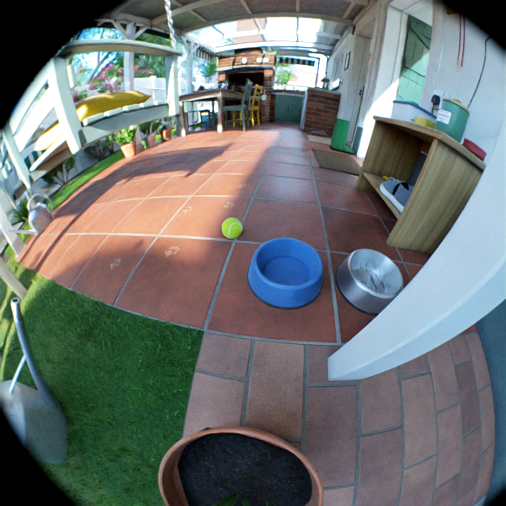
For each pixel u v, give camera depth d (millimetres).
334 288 469
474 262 71
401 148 714
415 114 447
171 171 995
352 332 387
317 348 359
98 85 892
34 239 481
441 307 98
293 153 1376
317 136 2465
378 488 145
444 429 206
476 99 209
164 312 373
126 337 313
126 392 234
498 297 73
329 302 437
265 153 1306
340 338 378
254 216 653
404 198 542
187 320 370
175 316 372
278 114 3813
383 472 171
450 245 93
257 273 399
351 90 1768
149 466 144
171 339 328
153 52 196
